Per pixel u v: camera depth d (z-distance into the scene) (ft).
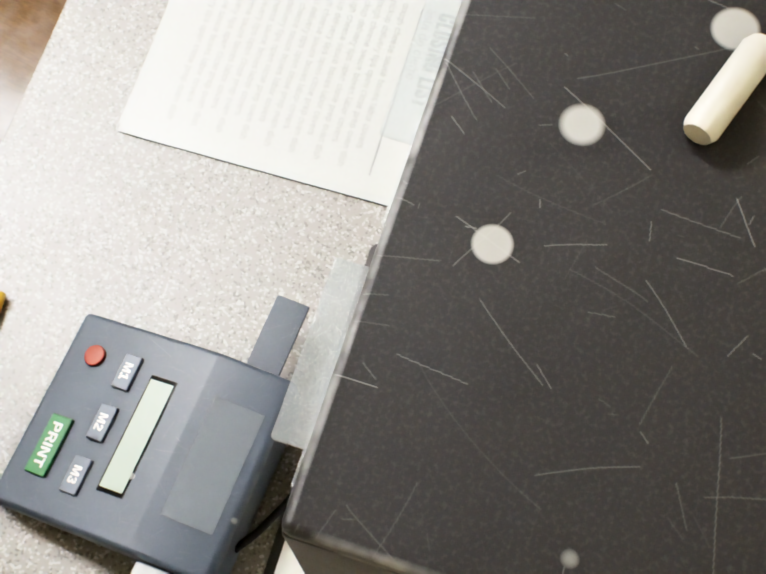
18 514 3.347
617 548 0.953
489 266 1.030
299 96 3.759
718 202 1.050
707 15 1.110
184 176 3.682
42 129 3.733
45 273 3.578
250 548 3.314
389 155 3.693
